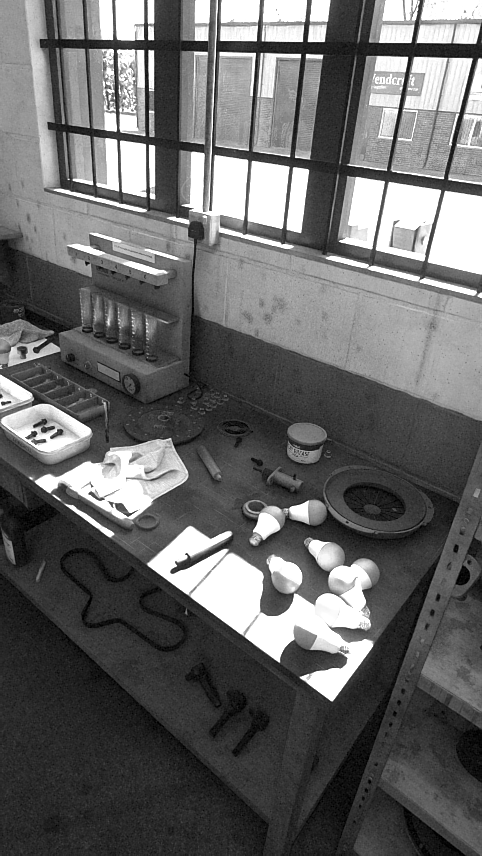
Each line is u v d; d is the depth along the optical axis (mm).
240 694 1602
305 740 1050
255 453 1535
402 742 1292
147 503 1307
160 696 1630
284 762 1128
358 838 1419
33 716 1749
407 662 1039
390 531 1235
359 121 1343
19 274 2422
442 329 1306
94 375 1843
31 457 1435
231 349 1768
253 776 1455
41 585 1958
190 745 1513
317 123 1395
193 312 1752
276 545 1218
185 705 1611
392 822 1458
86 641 1773
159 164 1778
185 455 1499
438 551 1242
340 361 1520
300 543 1230
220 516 1289
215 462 1481
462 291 1254
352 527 1233
